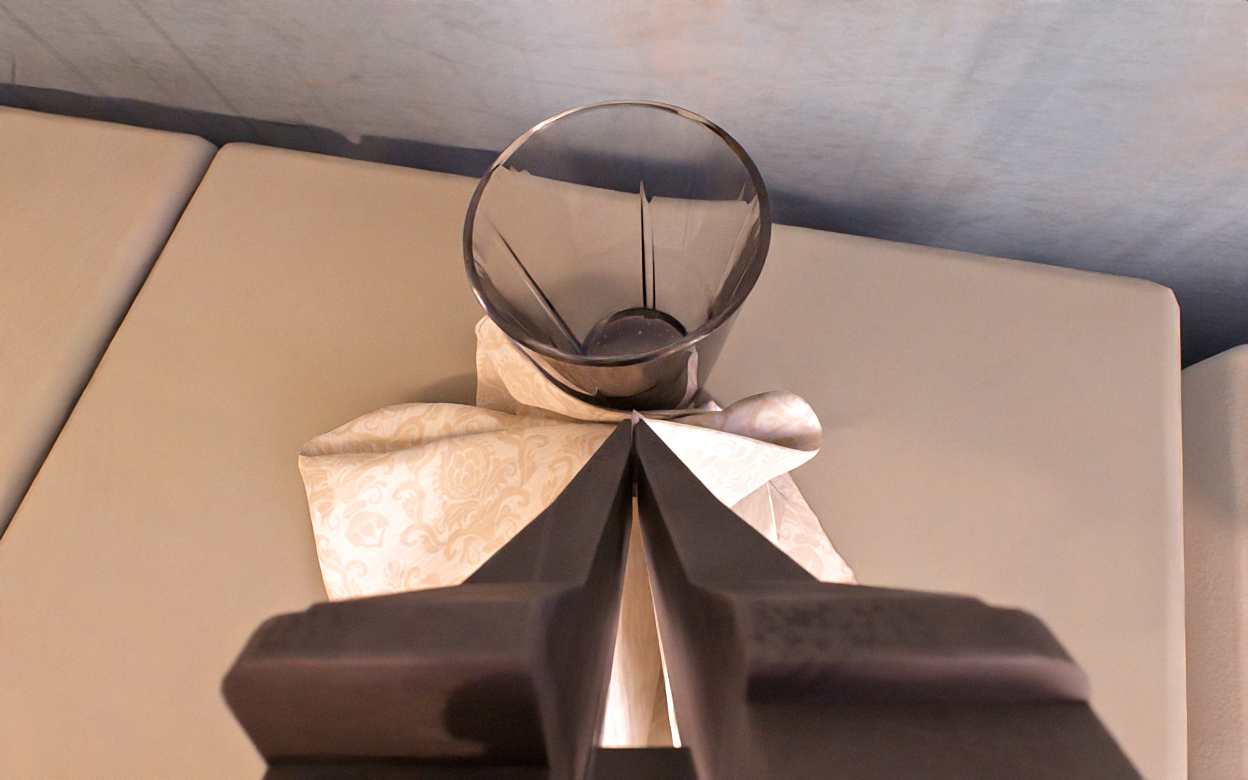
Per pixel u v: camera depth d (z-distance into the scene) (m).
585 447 0.168
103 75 0.387
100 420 0.248
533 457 0.175
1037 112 0.234
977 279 0.220
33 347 0.266
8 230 0.291
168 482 0.235
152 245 0.285
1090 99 0.223
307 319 0.252
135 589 0.222
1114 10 0.192
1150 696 0.172
